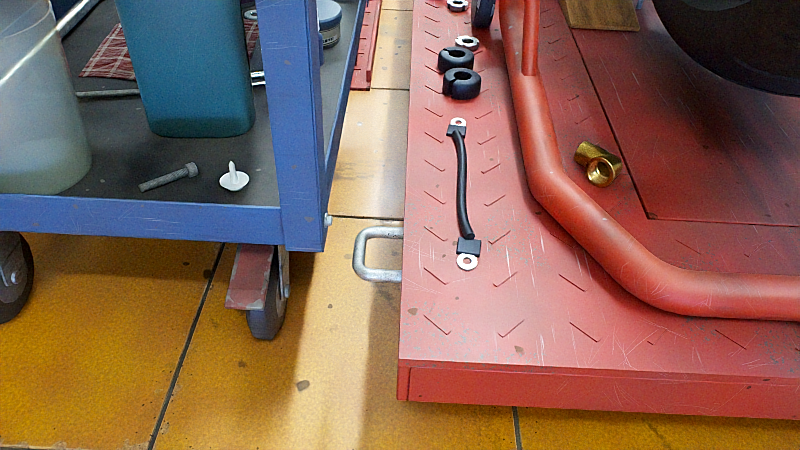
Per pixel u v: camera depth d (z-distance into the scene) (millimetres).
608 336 406
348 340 641
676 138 592
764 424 586
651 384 397
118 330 639
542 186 486
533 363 388
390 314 670
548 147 512
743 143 590
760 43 463
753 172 555
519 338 402
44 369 600
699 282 404
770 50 457
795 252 476
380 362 622
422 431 567
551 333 406
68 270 699
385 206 806
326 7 776
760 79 503
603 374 391
